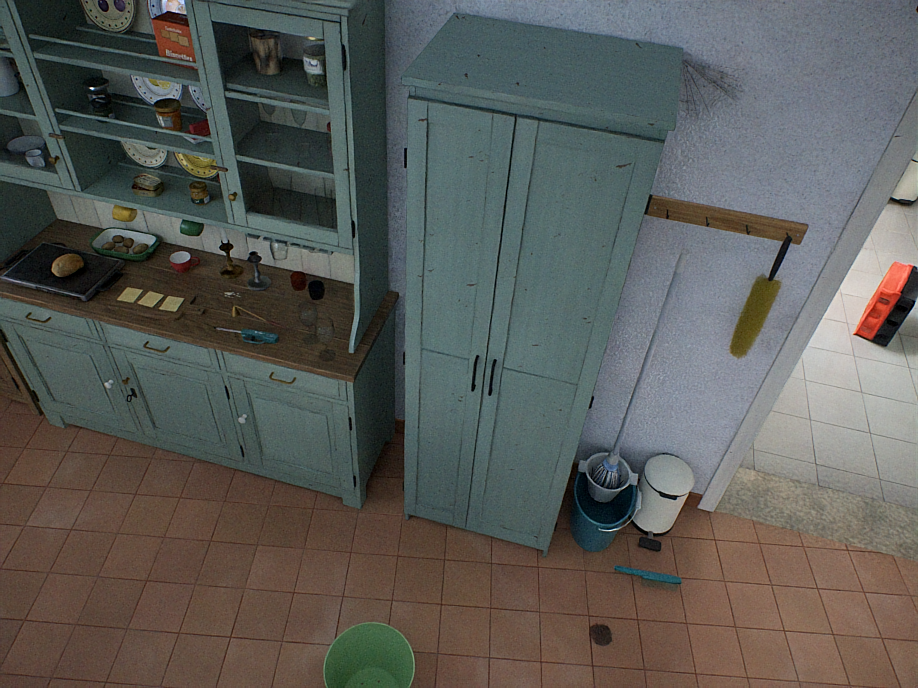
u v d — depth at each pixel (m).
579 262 1.932
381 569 2.920
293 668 2.612
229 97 2.210
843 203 2.115
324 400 2.659
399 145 2.387
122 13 2.277
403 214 2.576
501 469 2.650
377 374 2.861
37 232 2.959
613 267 1.904
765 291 2.269
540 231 1.898
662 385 2.799
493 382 2.331
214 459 3.190
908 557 3.105
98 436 3.328
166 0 2.219
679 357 2.680
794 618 2.868
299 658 2.639
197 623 2.712
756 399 2.703
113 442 3.308
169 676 2.565
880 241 4.942
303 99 2.059
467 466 2.681
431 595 2.851
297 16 1.864
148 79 2.427
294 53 2.237
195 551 2.930
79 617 2.704
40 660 2.578
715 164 2.140
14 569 2.827
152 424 3.111
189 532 2.992
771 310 2.433
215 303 2.710
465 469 2.697
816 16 1.808
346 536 3.022
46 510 3.027
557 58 1.823
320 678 2.591
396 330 2.991
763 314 2.337
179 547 2.939
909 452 3.547
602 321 2.038
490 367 2.288
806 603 2.919
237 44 2.186
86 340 2.814
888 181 2.025
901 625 2.872
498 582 2.909
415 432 2.625
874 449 3.548
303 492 3.170
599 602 2.870
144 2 2.256
